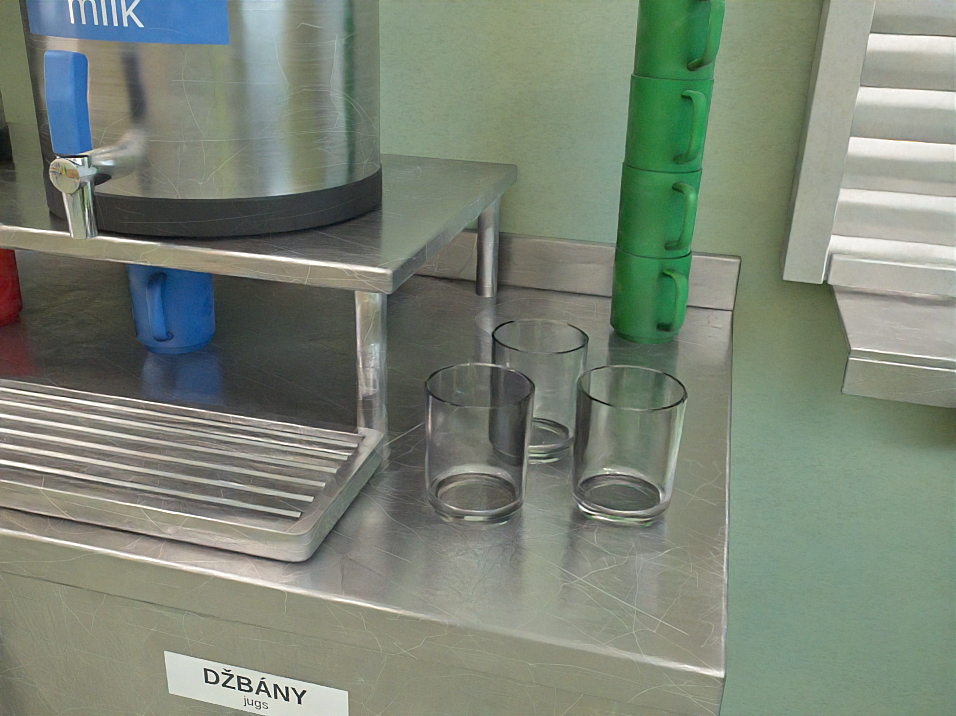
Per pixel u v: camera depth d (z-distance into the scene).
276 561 0.568
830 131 0.886
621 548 0.594
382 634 0.539
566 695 0.539
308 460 0.676
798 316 1.030
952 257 0.918
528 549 0.589
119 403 0.721
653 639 0.513
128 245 0.691
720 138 0.980
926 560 1.099
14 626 0.640
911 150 0.892
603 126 1.007
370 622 0.538
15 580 0.623
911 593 1.119
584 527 0.615
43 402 0.740
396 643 0.539
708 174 0.997
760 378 1.067
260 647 0.588
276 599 0.550
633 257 0.893
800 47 0.929
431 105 1.046
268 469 0.662
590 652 0.506
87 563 0.579
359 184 0.756
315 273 0.659
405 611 0.530
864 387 0.808
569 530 0.611
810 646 1.183
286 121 0.682
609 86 0.989
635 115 0.852
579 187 1.038
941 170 0.889
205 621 0.591
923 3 0.849
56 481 0.600
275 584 0.548
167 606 0.576
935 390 0.794
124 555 0.570
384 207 0.809
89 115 0.666
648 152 0.852
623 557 0.585
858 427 1.059
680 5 0.796
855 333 0.831
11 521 0.598
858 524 1.104
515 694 0.548
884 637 1.151
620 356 0.894
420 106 1.050
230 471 0.625
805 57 0.931
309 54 0.677
